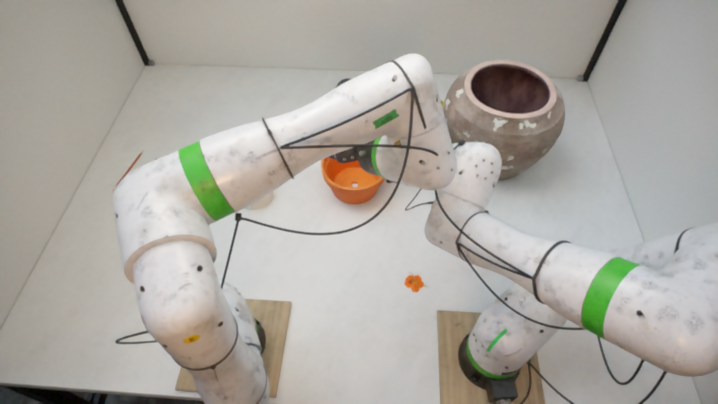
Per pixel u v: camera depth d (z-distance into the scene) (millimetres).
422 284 1273
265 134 668
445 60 1787
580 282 663
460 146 934
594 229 1386
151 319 545
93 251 1355
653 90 1350
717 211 1069
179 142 1620
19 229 1264
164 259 579
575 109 1705
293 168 692
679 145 1219
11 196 1231
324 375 1136
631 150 1455
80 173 1512
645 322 590
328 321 1219
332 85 1799
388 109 690
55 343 1189
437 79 1815
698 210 1133
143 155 1585
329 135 687
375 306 1244
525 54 1740
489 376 1050
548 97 1457
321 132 659
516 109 1573
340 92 693
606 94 1637
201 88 1796
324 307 1243
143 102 1750
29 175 1291
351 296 1262
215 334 602
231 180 653
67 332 1207
